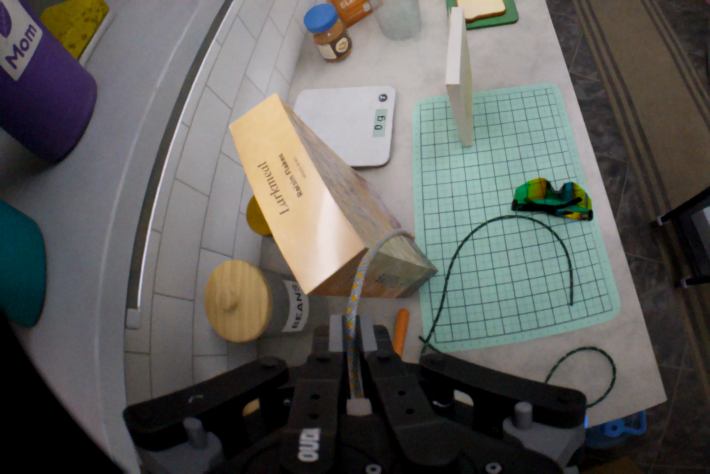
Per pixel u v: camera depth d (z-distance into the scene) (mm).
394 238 355
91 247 64
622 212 1340
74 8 125
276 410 51
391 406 54
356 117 596
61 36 108
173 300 209
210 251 306
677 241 1245
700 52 1991
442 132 609
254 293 260
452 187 540
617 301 425
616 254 478
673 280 1133
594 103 1715
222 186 373
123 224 83
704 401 781
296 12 708
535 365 360
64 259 52
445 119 627
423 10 824
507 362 361
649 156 1519
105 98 116
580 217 512
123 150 101
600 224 512
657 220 1243
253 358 289
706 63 1933
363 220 288
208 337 232
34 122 64
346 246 220
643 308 1064
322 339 90
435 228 490
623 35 2046
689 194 1390
